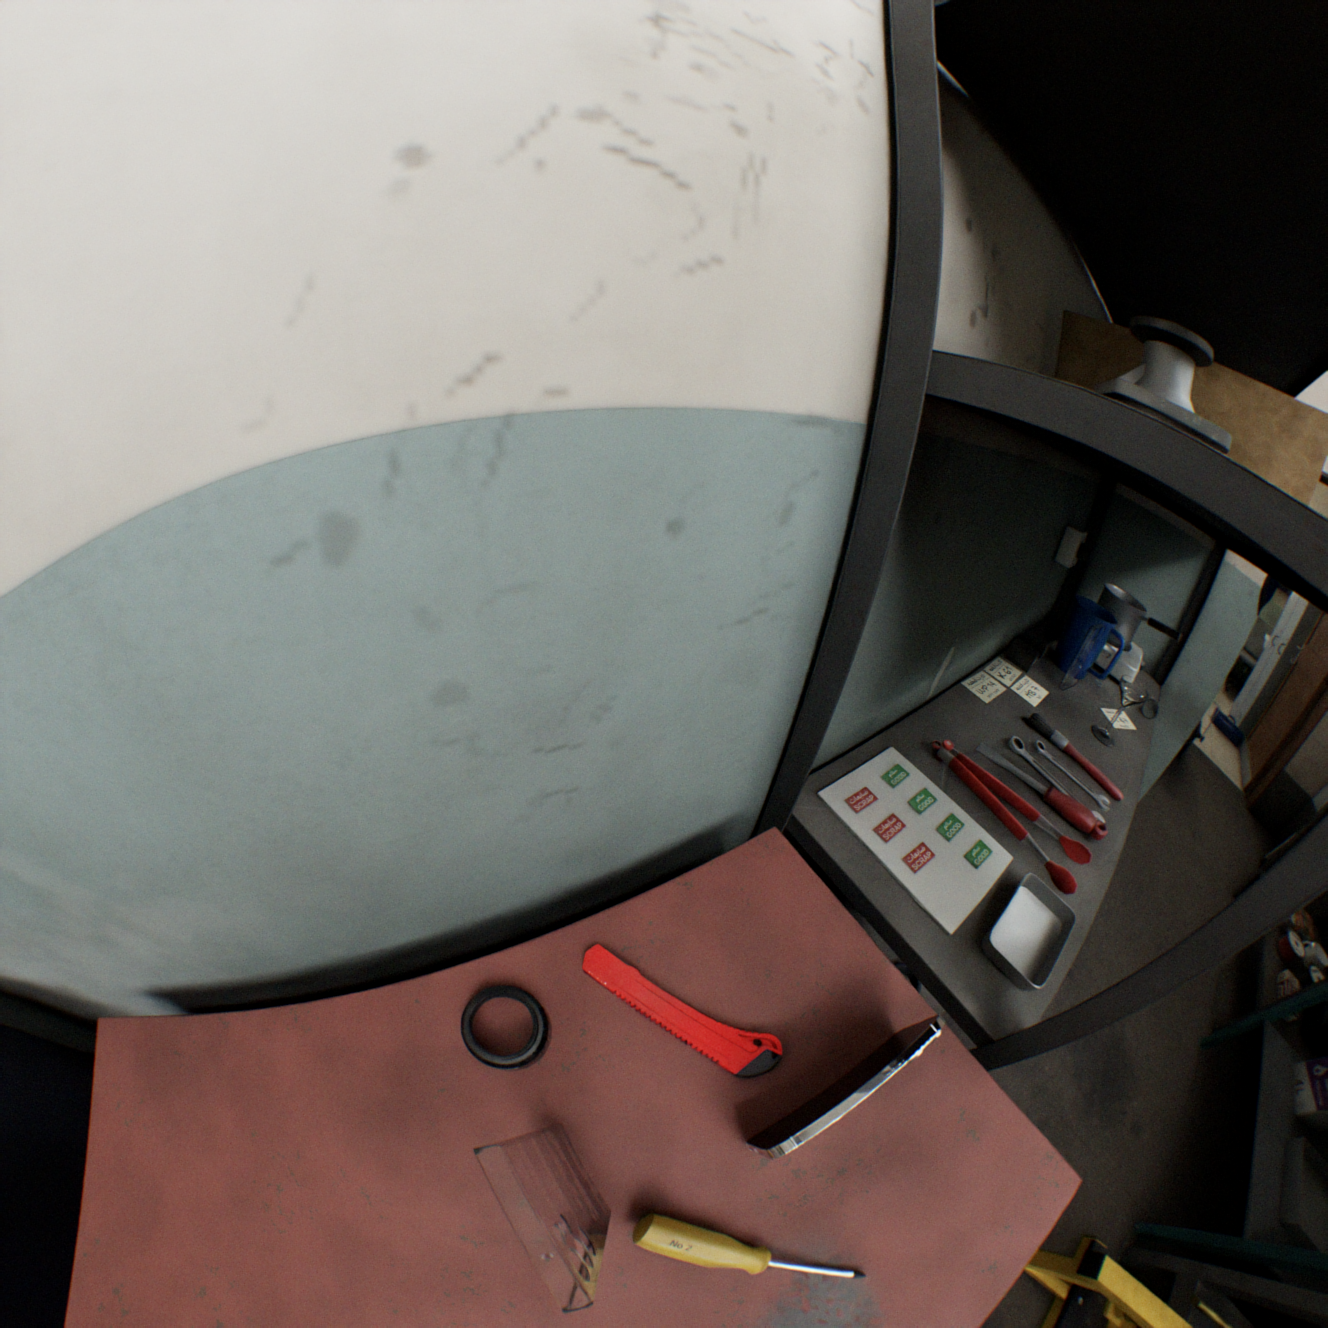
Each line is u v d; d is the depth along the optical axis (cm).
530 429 17.3
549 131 9.3
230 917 21.5
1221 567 46.3
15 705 6.7
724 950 30.8
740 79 9.0
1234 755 139.3
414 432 15.0
